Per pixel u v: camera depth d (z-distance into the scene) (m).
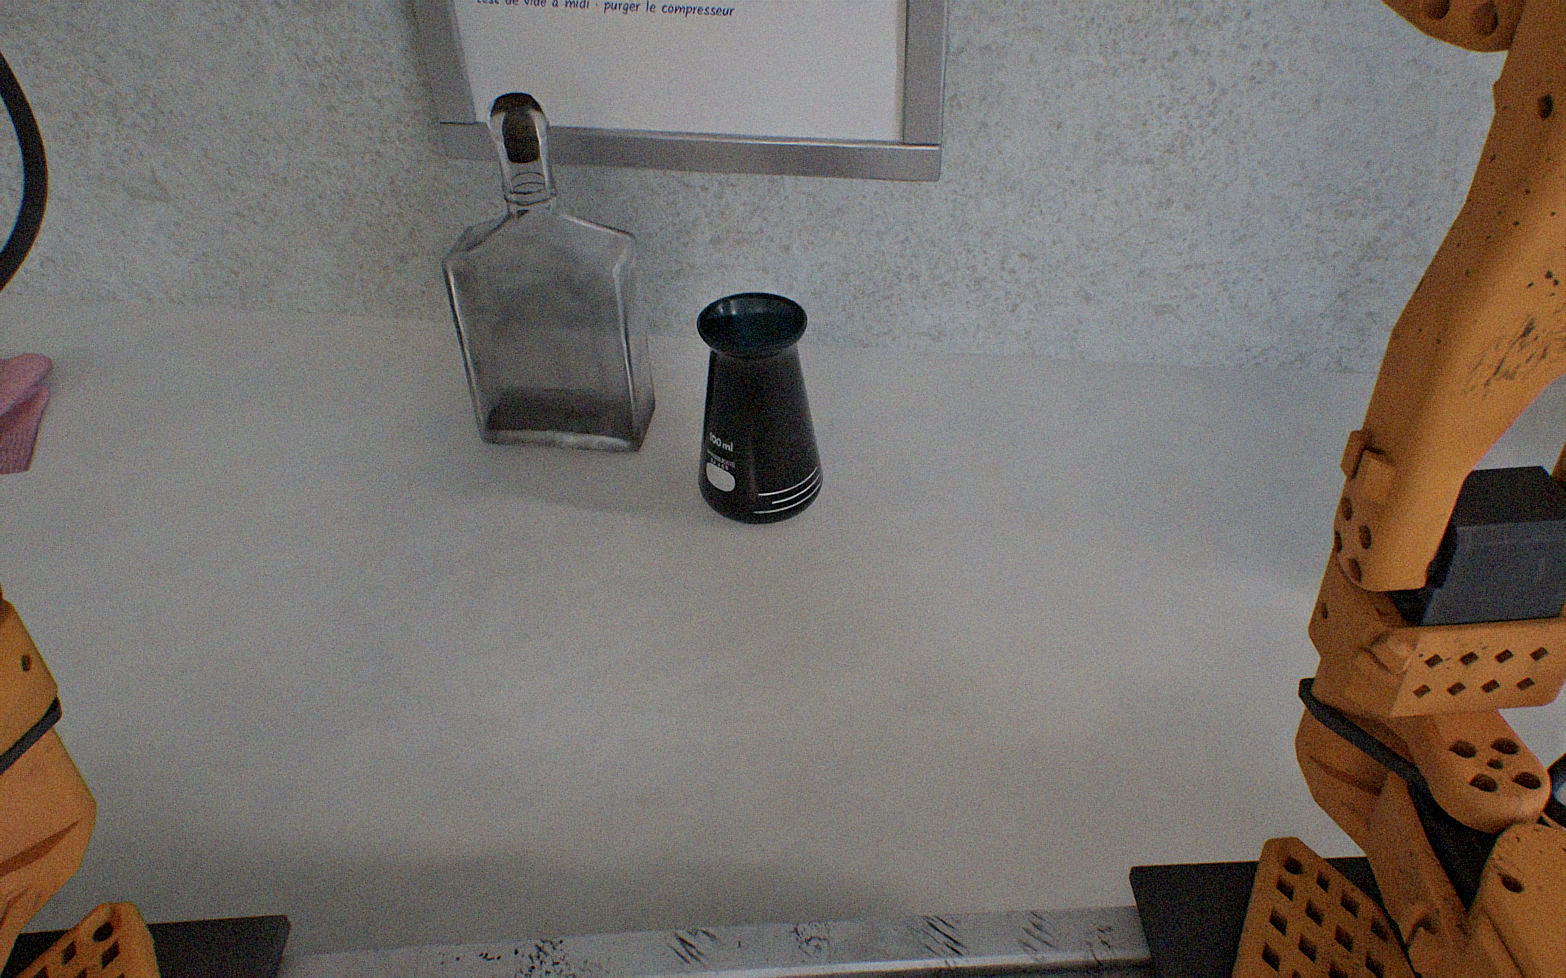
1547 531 0.285
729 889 0.421
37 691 0.318
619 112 0.604
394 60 0.611
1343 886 0.344
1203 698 0.481
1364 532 0.293
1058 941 0.359
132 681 0.498
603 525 0.564
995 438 0.609
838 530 0.559
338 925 0.414
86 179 0.674
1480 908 0.281
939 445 0.606
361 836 0.440
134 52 0.627
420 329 0.694
